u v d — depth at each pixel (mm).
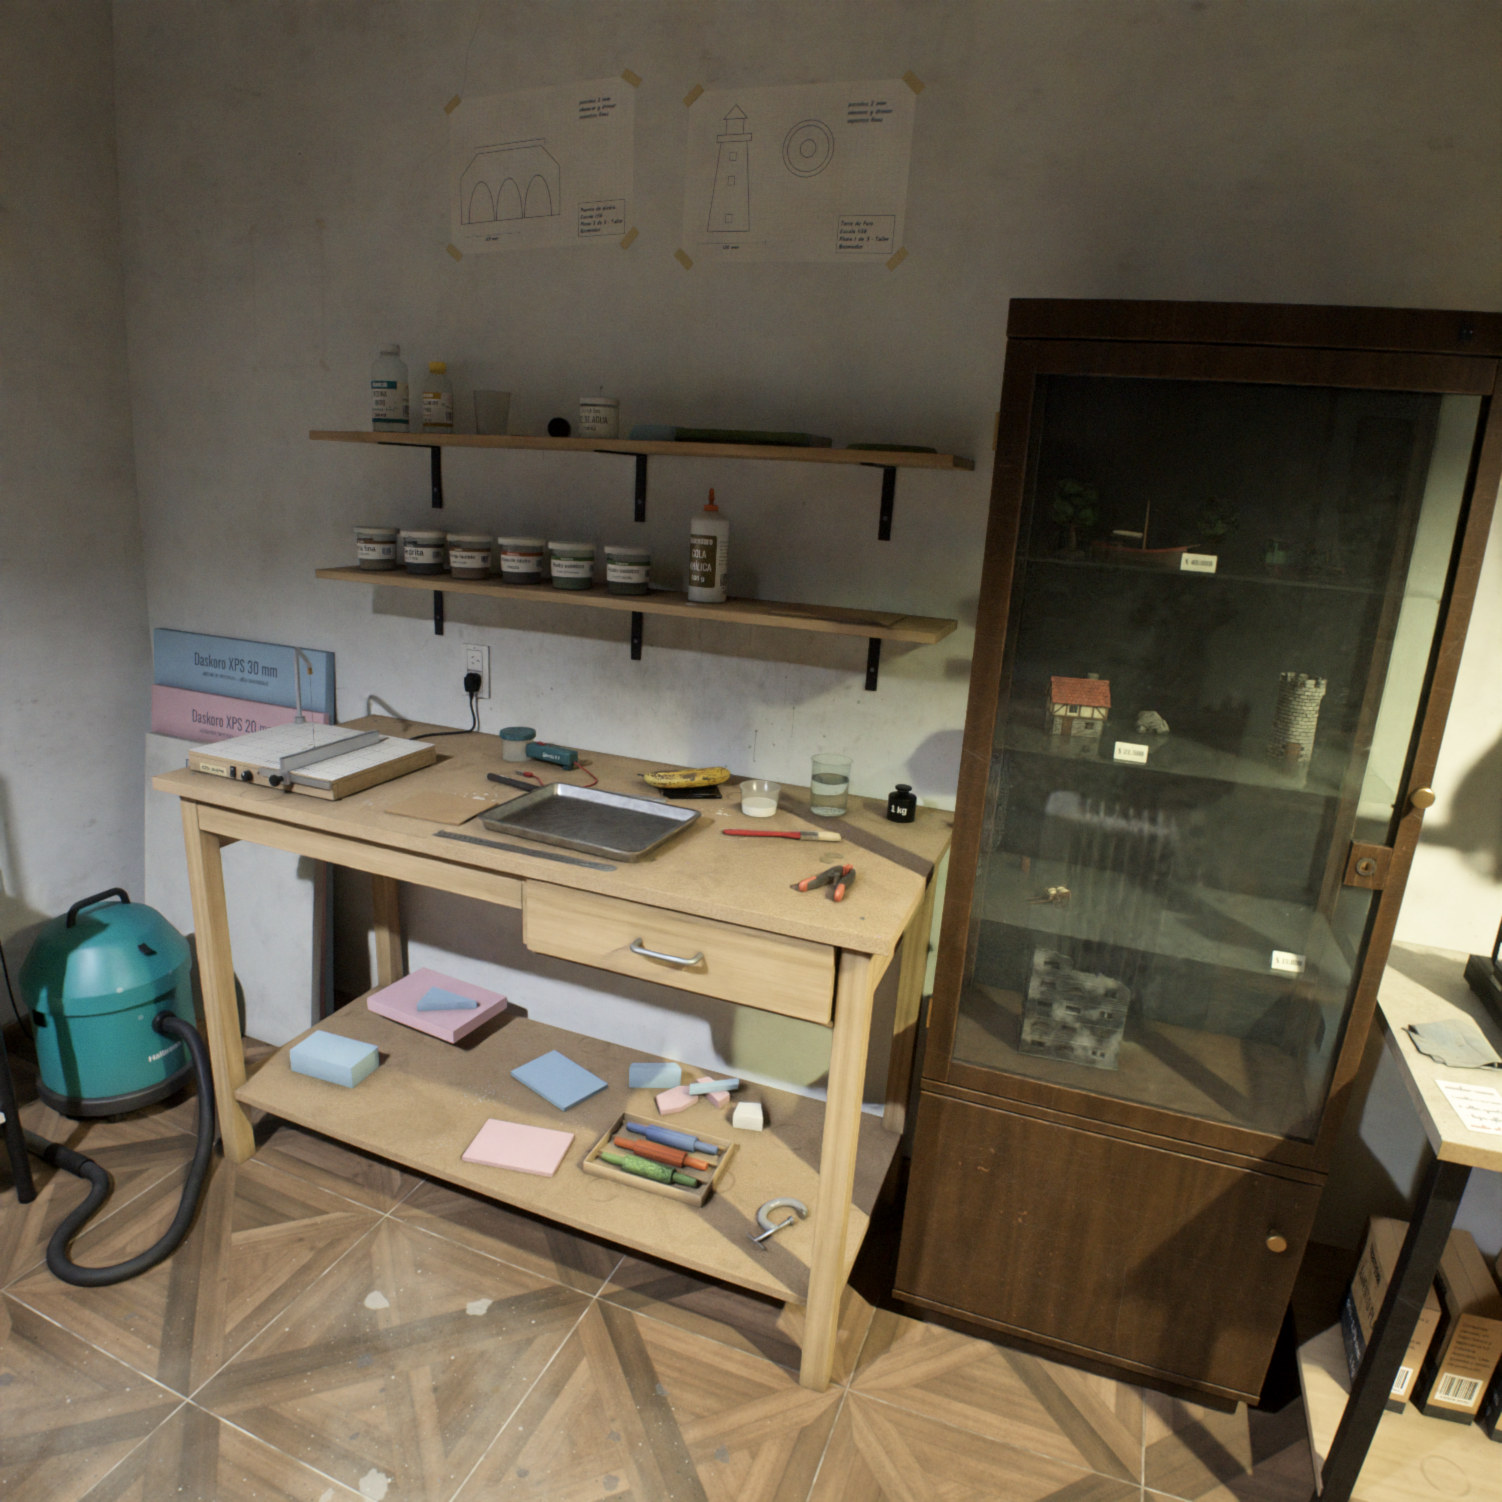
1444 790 1534
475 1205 1934
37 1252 1705
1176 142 1461
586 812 1708
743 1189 1777
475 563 1924
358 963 2516
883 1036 2008
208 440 2301
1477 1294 1361
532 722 2142
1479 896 1548
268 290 2138
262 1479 1343
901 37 1565
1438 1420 1372
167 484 2382
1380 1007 1381
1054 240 1558
